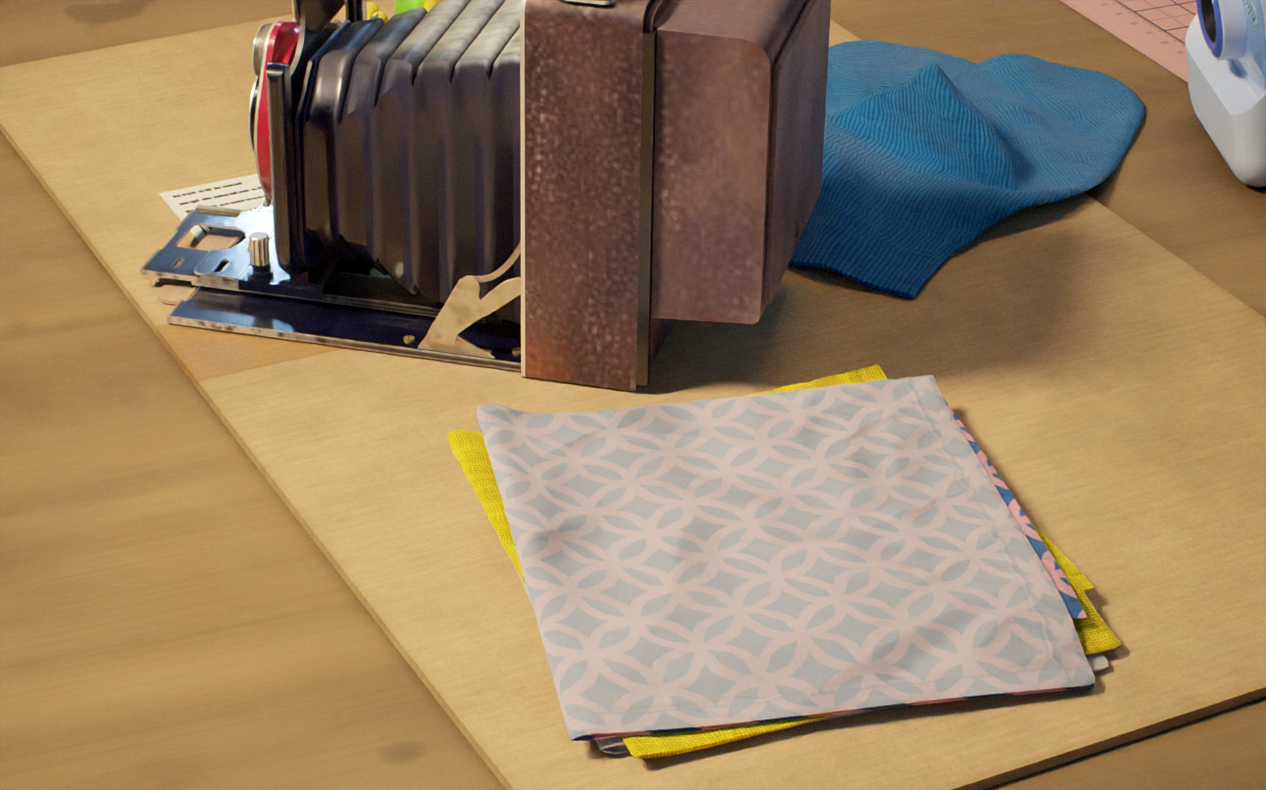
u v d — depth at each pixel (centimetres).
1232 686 90.1
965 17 138.2
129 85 128.9
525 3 99.0
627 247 102.6
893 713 88.7
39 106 126.8
